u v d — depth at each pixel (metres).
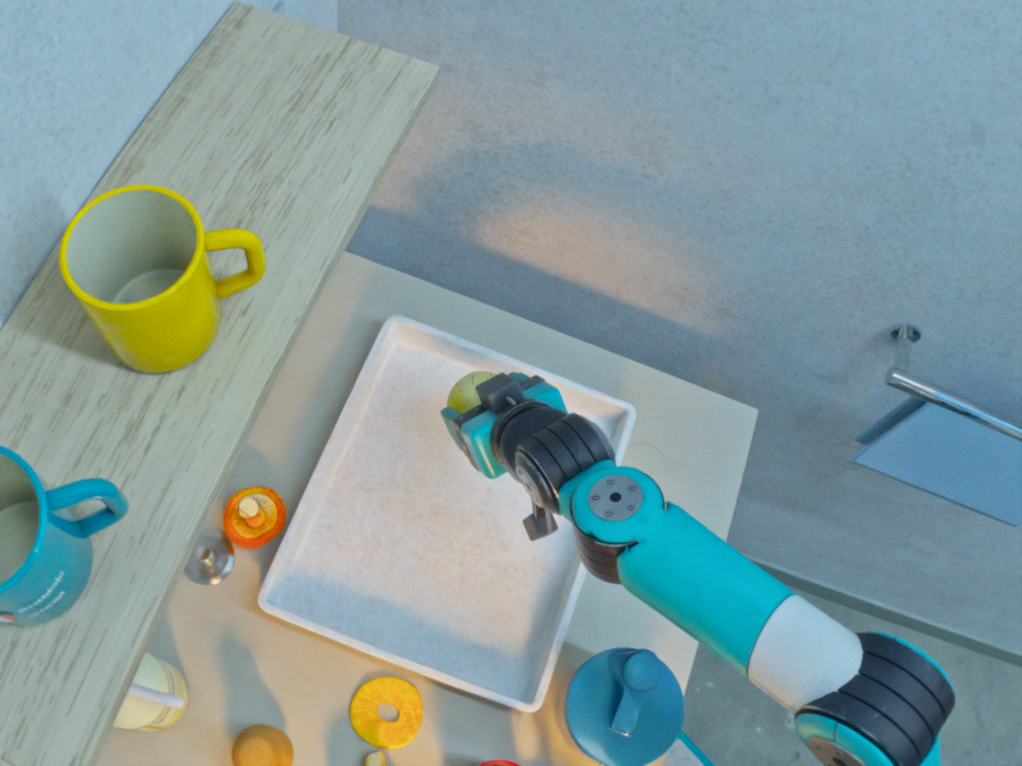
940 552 1.570
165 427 0.512
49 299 0.532
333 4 0.877
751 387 1.292
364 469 0.982
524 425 0.765
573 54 0.851
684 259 1.082
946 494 1.196
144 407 0.515
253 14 0.655
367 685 0.884
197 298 0.477
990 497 1.160
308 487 0.921
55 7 0.446
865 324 1.066
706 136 0.888
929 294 0.973
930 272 0.941
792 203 0.929
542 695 0.872
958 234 0.874
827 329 1.103
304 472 0.973
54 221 0.540
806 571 1.881
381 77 0.646
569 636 0.946
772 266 1.034
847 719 0.541
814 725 0.563
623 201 1.026
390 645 0.908
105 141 0.564
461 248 1.229
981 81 0.702
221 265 0.561
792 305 1.086
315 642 0.900
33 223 0.516
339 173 0.604
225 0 0.646
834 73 0.759
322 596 0.917
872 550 1.665
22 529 0.466
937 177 0.819
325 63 0.644
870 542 1.634
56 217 0.540
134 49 0.550
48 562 0.398
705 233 1.025
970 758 1.855
